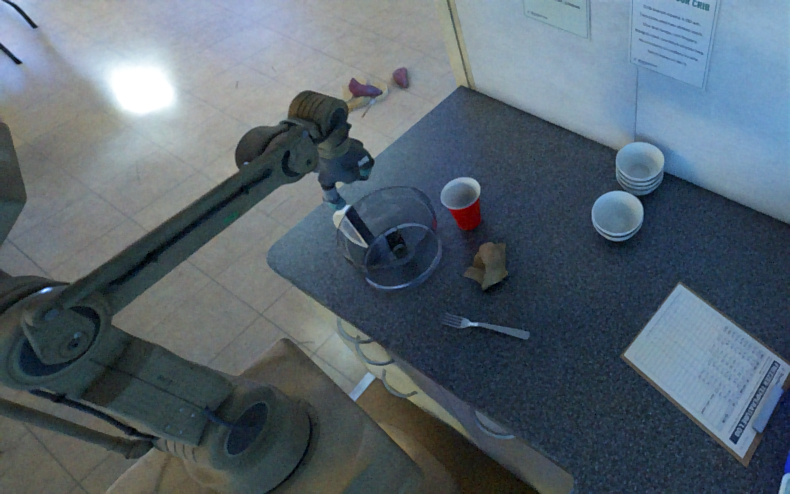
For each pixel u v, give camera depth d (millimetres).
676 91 1291
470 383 1075
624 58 1309
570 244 1317
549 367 1101
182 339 1930
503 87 1645
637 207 1333
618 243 1323
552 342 1139
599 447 998
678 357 1119
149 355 679
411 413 1773
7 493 1585
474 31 1543
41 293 563
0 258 2143
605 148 1557
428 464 1453
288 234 1316
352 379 1846
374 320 1164
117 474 1627
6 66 3004
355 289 1216
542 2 1326
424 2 3611
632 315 1188
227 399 806
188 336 1938
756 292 1236
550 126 1617
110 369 669
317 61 3117
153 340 1924
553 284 1238
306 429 955
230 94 2889
